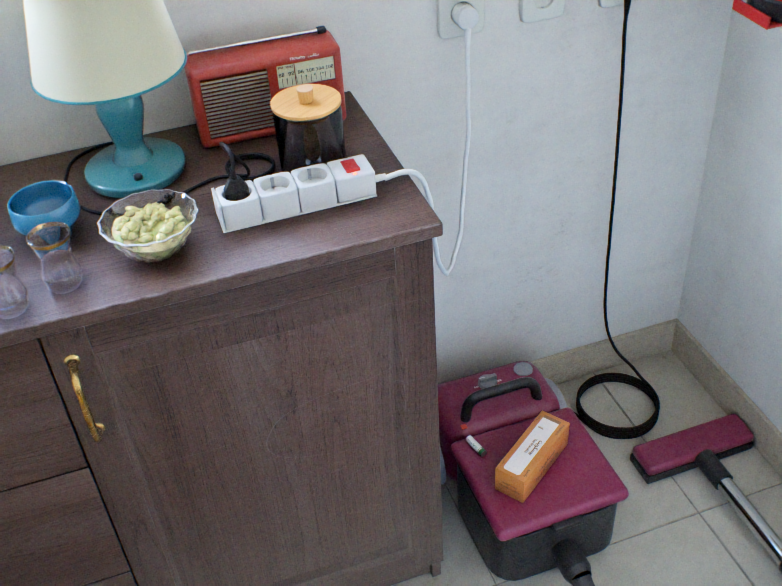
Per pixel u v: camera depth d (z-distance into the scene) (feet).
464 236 6.021
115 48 3.853
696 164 6.344
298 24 4.793
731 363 6.676
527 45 5.332
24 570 4.537
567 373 7.132
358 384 4.562
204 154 4.651
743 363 6.529
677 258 6.843
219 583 5.114
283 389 4.412
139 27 3.889
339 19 4.853
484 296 6.401
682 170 6.332
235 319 4.072
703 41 5.741
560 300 6.683
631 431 6.649
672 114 6.007
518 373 6.343
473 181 5.782
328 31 4.689
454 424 6.047
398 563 5.570
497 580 5.860
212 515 4.766
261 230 4.112
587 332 6.990
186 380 4.177
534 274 6.439
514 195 5.960
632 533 6.078
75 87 3.902
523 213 6.076
